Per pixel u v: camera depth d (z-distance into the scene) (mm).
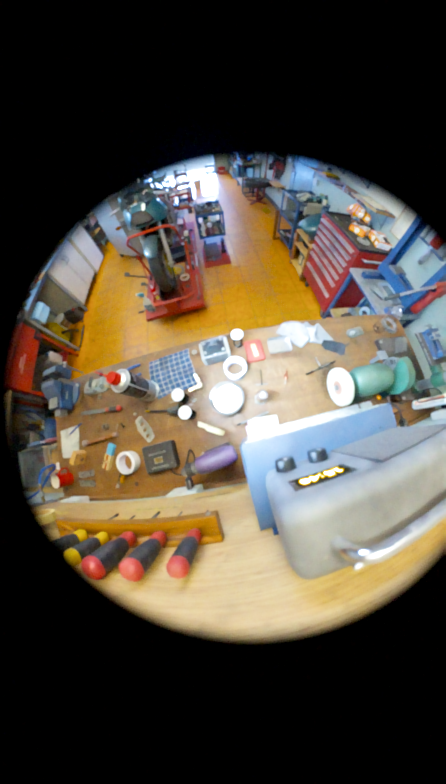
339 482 126
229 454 477
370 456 153
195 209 1732
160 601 105
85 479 622
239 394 719
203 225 1826
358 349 797
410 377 530
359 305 1603
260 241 2201
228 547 206
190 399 723
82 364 1697
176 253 1854
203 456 484
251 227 2306
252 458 261
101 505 444
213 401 709
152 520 232
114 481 631
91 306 1903
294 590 111
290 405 727
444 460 114
